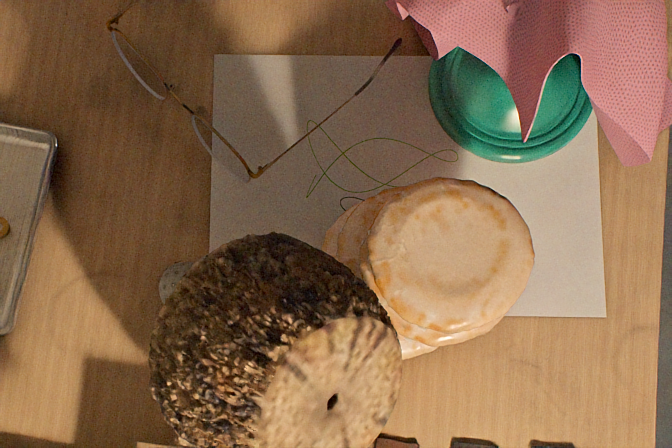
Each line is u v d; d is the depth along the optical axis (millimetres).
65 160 722
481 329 638
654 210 712
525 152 710
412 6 650
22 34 741
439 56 679
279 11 744
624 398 686
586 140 722
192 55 738
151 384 616
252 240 609
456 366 691
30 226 707
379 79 732
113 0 747
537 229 709
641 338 694
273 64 735
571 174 717
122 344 695
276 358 557
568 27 567
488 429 682
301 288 576
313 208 713
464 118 717
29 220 708
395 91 730
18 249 705
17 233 707
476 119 715
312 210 712
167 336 593
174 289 666
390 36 740
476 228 631
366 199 674
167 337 593
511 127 712
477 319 623
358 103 728
